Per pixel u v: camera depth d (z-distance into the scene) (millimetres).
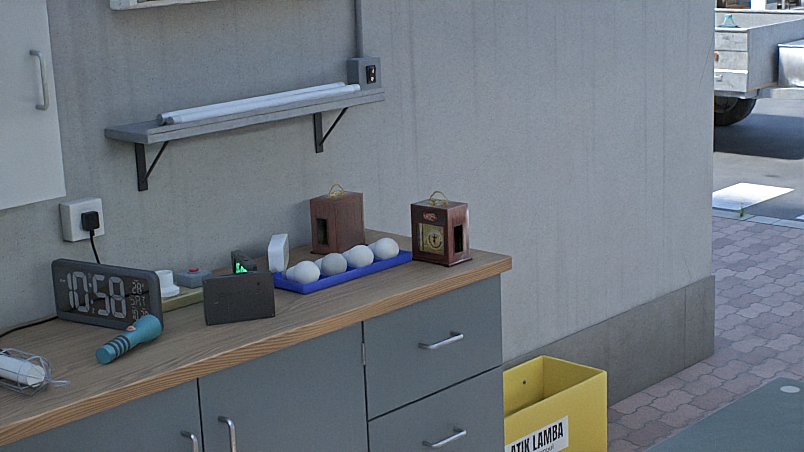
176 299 2932
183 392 2598
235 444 2661
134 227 3085
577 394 4003
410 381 3080
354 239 3371
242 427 2722
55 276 2872
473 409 3263
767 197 7679
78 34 2909
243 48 3247
